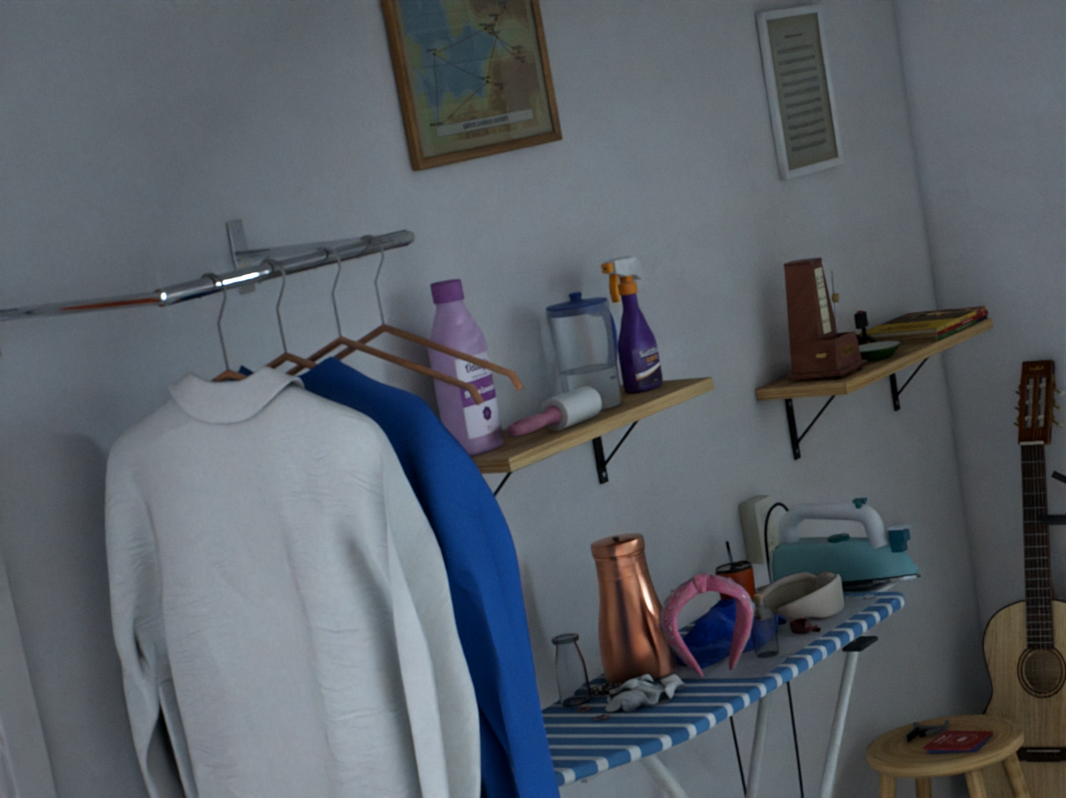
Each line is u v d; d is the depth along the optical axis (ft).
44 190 10.145
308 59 11.656
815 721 15.909
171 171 10.811
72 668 10.196
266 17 11.400
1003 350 17.598
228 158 11.140
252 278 9.815
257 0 11.349
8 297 9.953
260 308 11.298
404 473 9.837
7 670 9.829
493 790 10.074
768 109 15.621
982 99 17.178
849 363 15.366
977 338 17.664
